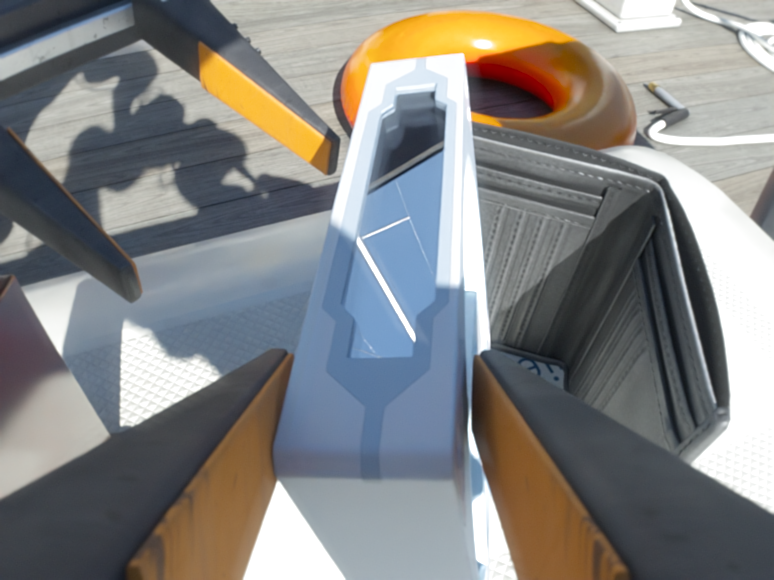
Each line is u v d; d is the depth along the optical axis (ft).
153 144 4.639
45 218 0.534
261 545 0.810
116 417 0.923
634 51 6.112
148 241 3.966
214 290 1.111
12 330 0.563
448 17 5.070
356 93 4.406
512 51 5.050
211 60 0.713
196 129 4.785
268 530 0.824
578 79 4.626
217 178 4.407
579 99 4.396
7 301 0.559
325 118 4.959
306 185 4.402
